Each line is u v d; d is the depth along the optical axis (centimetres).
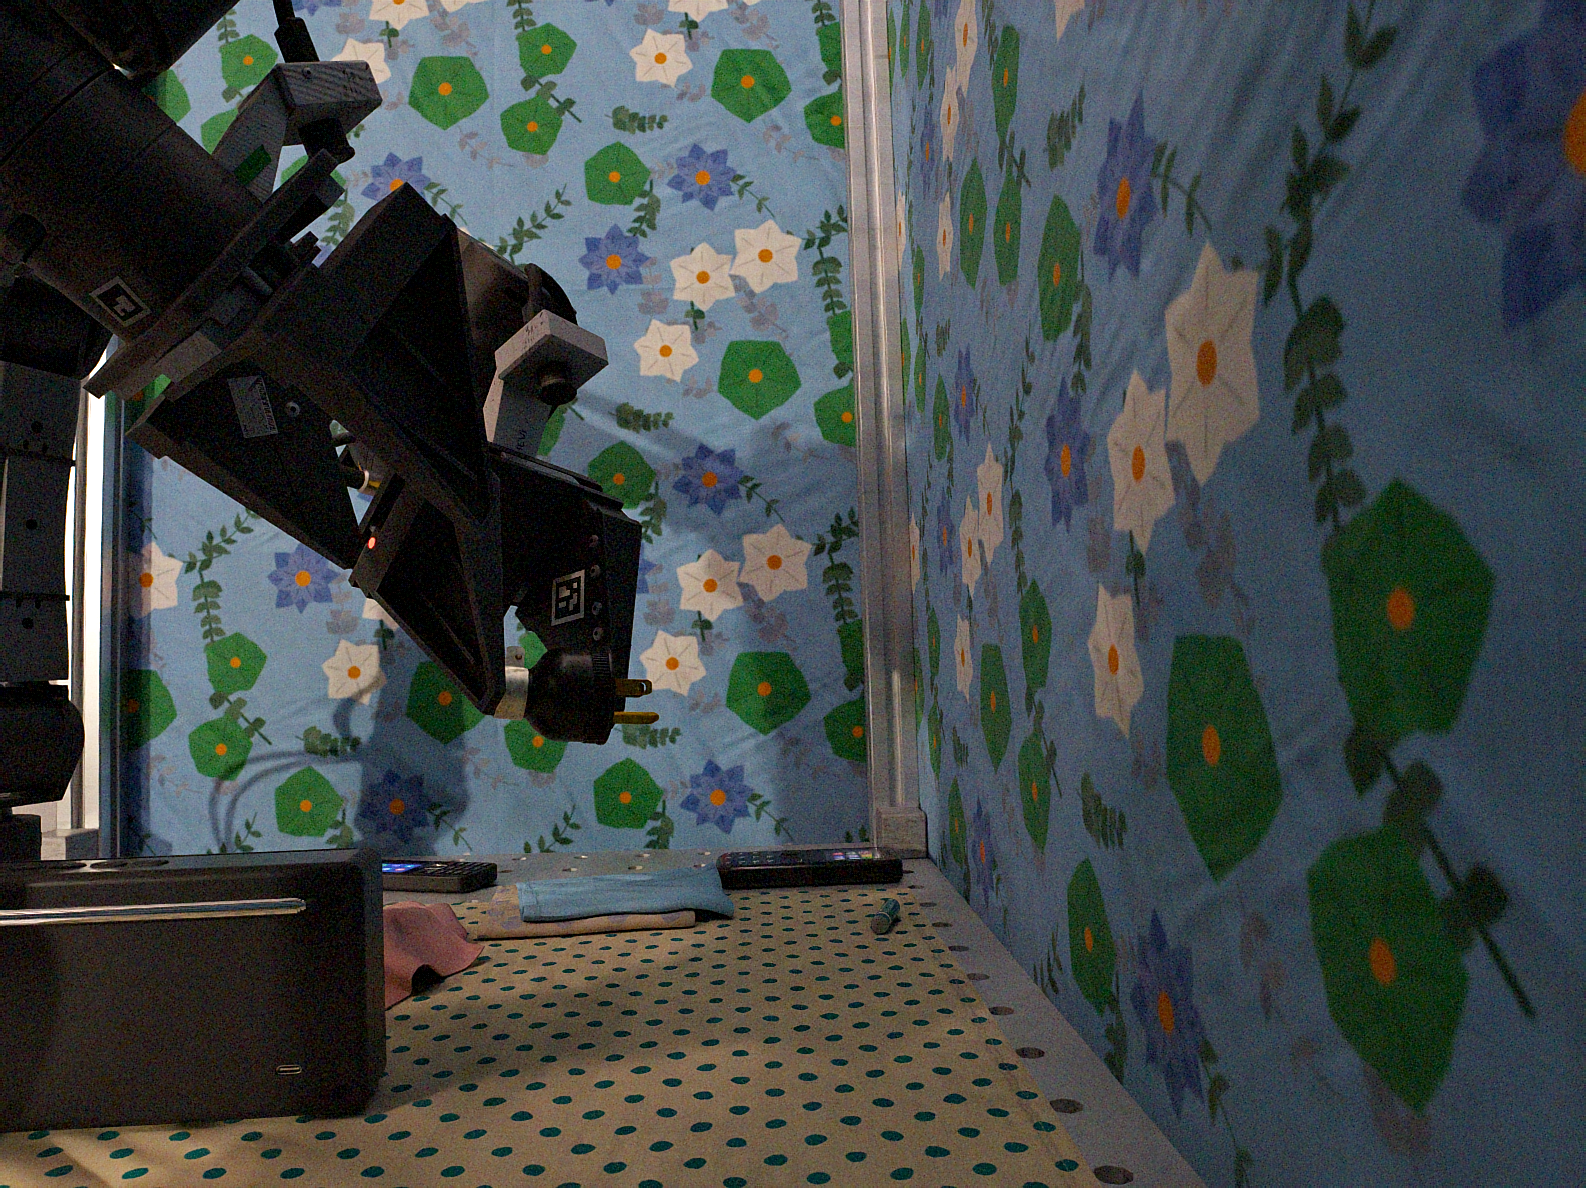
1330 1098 23.4
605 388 90.8
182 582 88.6
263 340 26.7
